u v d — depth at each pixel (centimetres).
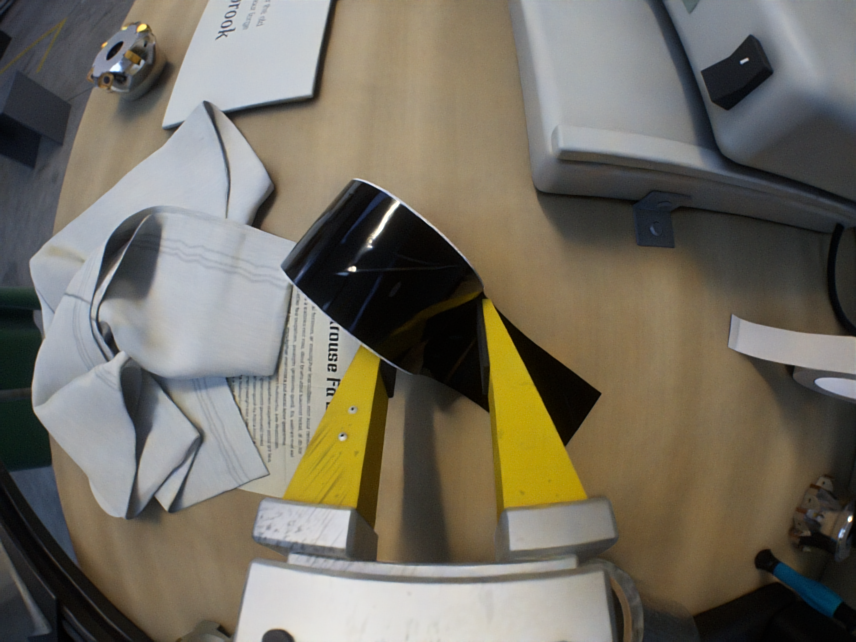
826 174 8.8
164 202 16.8
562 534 6.5
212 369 15.2
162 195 16.8
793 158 8.7
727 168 11.4
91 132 18.6
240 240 16.1
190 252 15.9
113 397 13.9
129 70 15.4
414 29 17.6
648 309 16.1
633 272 16.3
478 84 17.2
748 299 15.8
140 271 16.5
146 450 15.8
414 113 17.2
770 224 16.0
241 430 16.3
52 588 12.3
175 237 16.1
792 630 9.1
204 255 15.8
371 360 11.4
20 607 10.5
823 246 15.7
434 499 16.0
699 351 15.8
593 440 15.8
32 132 116.1
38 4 145.6
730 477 15.2
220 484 16.2
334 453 8.9
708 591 14.7
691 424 15.6
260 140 17.5
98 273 13.7
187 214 16.3
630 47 12.9
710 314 15.9
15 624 9.2
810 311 15.5
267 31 17.3
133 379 15.4
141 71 16.4
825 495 13.0
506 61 17.2
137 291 16.0
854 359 9.4
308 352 16.7
